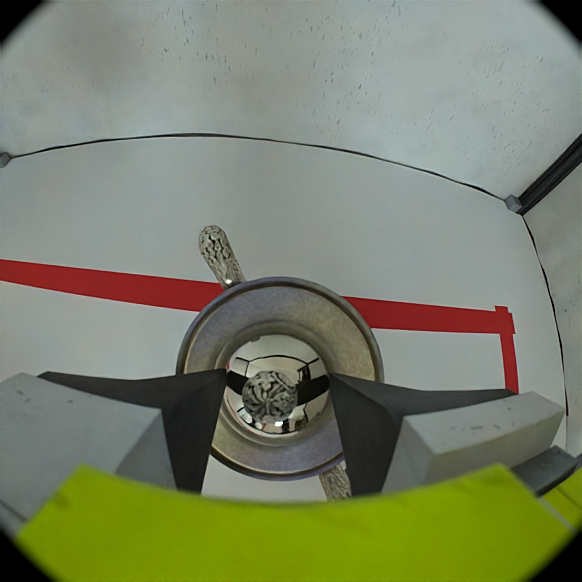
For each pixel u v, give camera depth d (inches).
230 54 10.36
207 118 14.51
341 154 16.19
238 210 13.26
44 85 8.97
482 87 9.92
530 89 8.53
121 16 6.85
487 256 14.67
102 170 13.49
